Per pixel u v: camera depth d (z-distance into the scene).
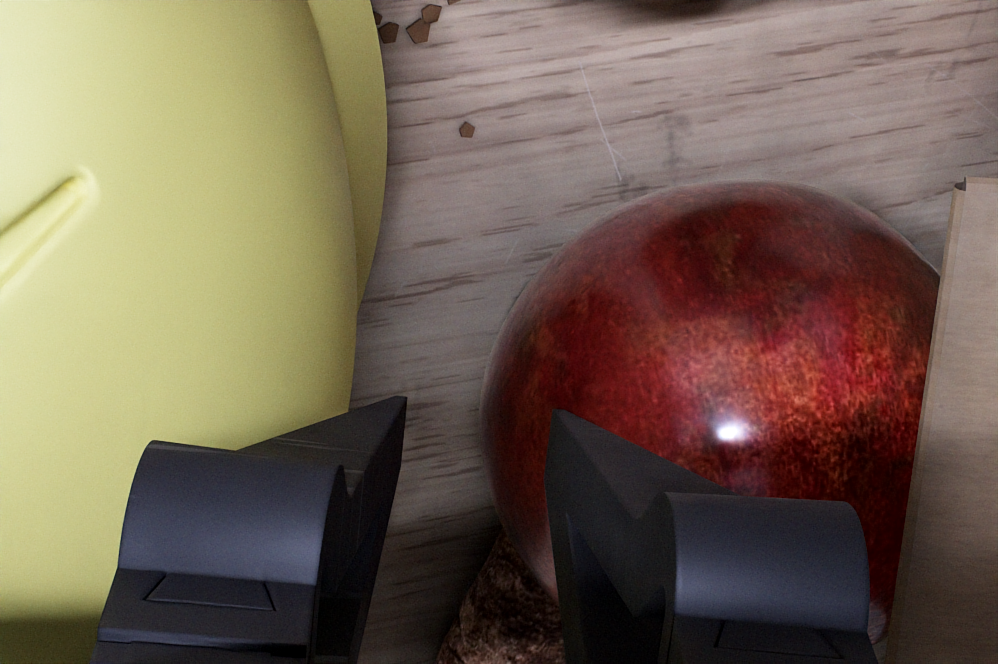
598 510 0.254
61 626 0.250
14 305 0.239
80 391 0.245
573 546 0.270
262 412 0.272
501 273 0.448
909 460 0.389
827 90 0.458
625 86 0.438
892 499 0.388
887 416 0.387
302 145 0.291
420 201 0.433
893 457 0.387
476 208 0.439
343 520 0.230
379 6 0.409
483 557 0.482
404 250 0.437
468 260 0.444
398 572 0.475
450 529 0.475
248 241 0.269
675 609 0.215
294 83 0.295
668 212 0.409
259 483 0.215
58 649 0.251
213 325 0.262
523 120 0.433
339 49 0.348
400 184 0.429
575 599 0.265
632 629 0.261
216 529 0.212
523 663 0.465
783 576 0.216
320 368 0.289
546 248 0.450
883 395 0.387
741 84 0.449
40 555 0.245
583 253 0.411
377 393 0.451
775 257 0.395
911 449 0.389
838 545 0.218
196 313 0.259
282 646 0.202
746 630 0.213
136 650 0.199
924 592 0.321
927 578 0.319
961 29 0.463
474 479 0.471
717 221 0.403
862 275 0.397
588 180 0.446
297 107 0.293
